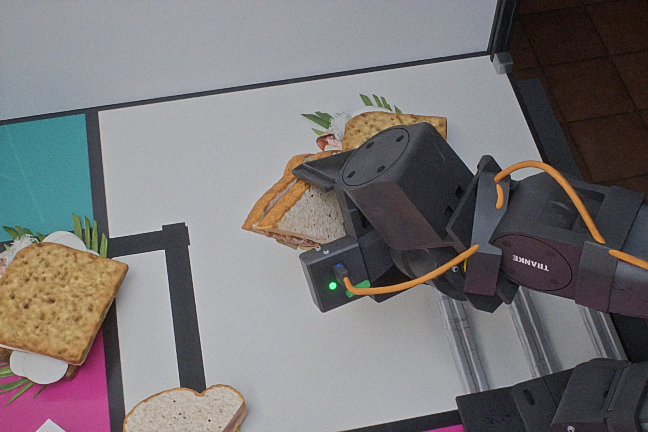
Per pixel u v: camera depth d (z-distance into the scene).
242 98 1.112
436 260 0.639
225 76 1.104
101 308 0.902
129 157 1.062
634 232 0.566
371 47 1.113
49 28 0.992
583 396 0.732
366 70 1.139
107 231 1.007
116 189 1.038
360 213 0.741
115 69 1.059
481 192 0.616
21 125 1.086
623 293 0.567
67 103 1.088
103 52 1.035
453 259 0.605
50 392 0.905
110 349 0.931
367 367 0.924
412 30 1.103
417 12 1.081
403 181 0.602
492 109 1.107
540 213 0.589
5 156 1.061
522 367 0.925
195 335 0.940
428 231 0.619
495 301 0.666
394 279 0.765
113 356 0.927
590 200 0.598
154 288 0.970
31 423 0.888
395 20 1.084
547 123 1.100
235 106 1.105
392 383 0.915
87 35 1.010
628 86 2.115
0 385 0.906
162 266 0.984
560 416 0.734
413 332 0.945
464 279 0.651
